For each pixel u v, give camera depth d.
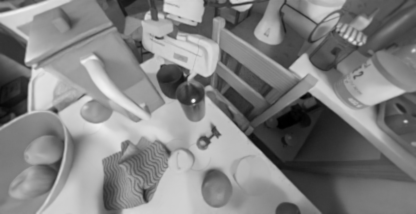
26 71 0.733
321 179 0.498
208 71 0.249
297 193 0.248
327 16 0.278
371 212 0.261
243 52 0.371
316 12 0.288
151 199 0.228
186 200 0.237
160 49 0.264
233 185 0.254
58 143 0.233
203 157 0.281
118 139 0.290
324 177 0.492
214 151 0.288
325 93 0.292
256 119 0.540
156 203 0.231
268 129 0.847
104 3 2.233
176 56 0.259
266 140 0.808
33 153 0.192
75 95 0.348
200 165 0.272
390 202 0.244
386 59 0.199
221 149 0.291
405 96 0.304
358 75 0.236
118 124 0.309
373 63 0.204
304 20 0.325
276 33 0.467
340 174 0.395
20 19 0.356
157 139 0.296
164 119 0.323
